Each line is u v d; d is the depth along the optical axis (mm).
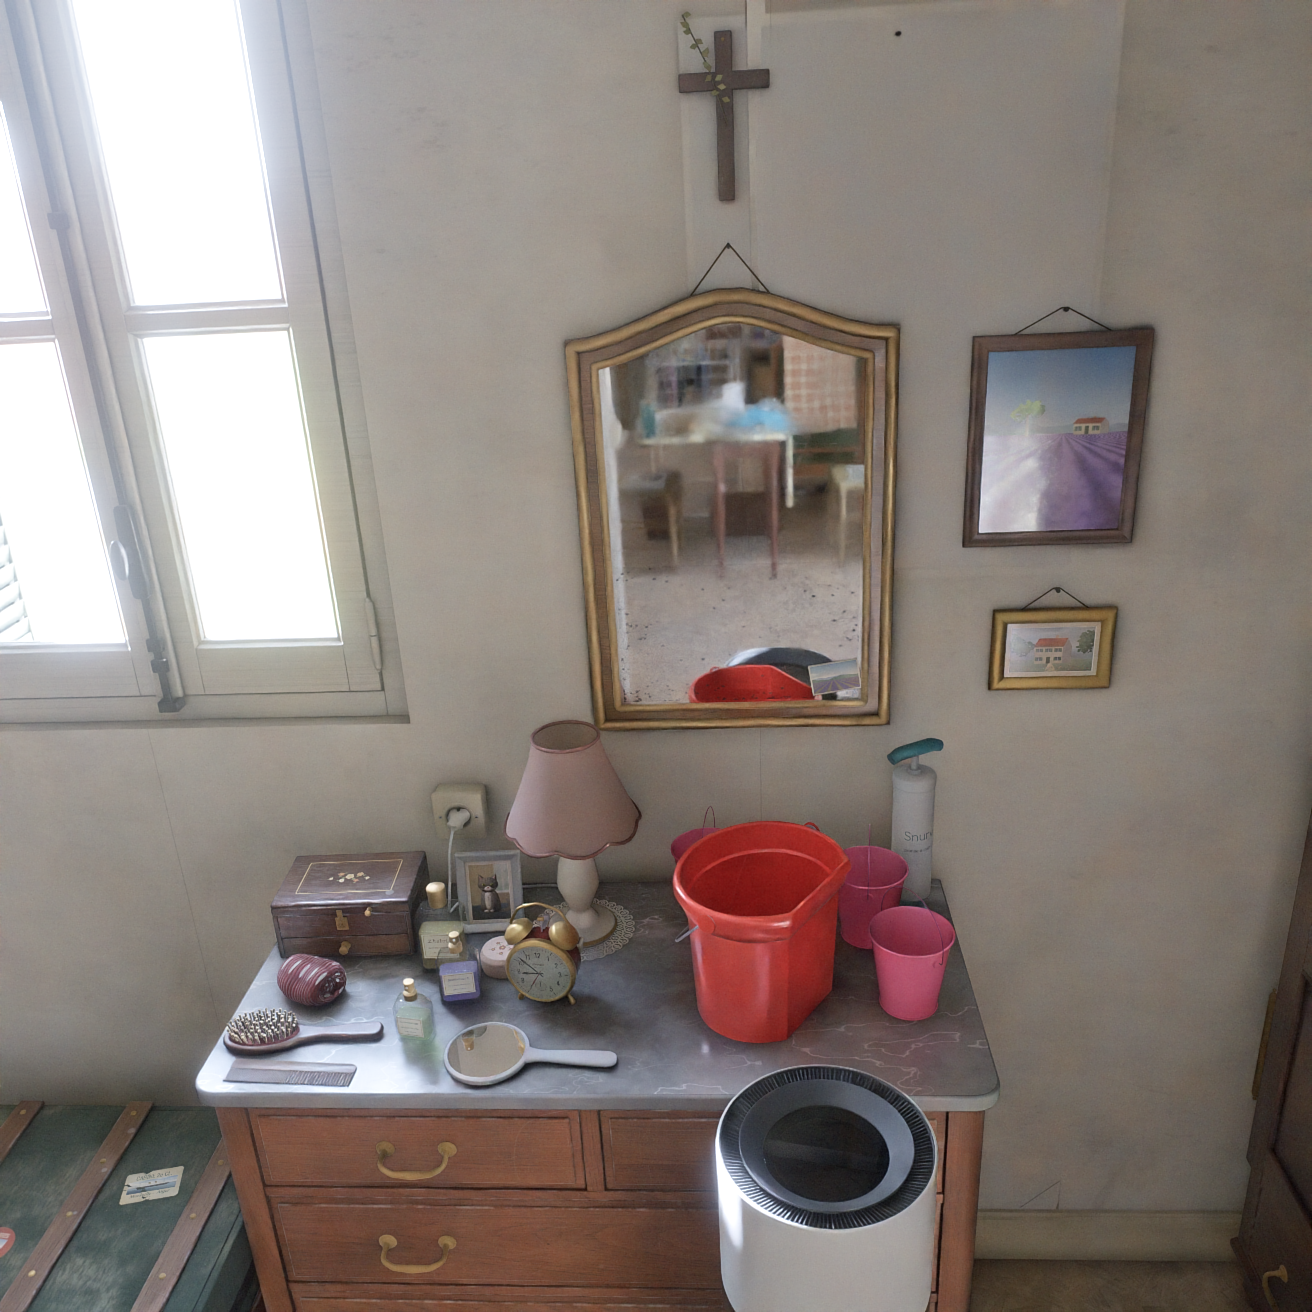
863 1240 1168
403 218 1581
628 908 1870
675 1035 1588
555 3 1472
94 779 1952
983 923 1954
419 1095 1509
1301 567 1690
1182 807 1849
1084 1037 2030
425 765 1903
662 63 1490
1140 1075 2054
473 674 1835
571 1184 1580
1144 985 1982
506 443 1691
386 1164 1582
